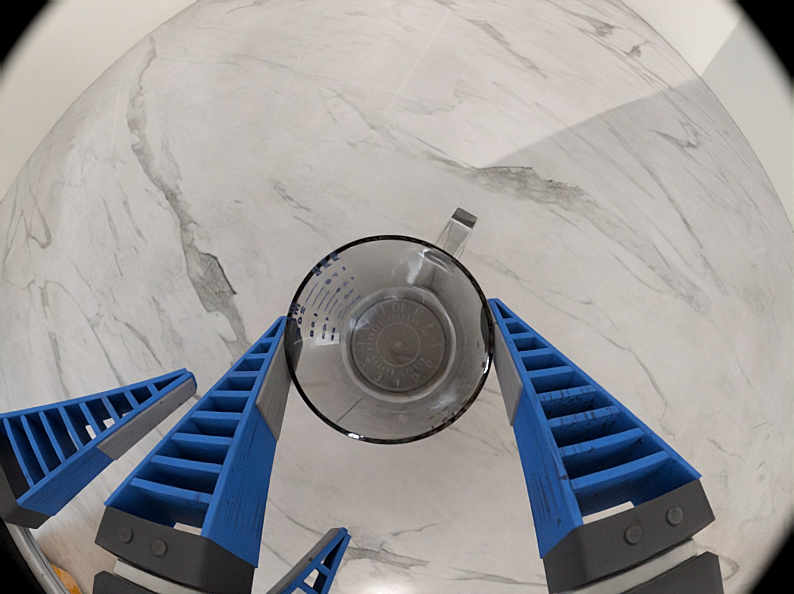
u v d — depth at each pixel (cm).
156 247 21.0
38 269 22.3
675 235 18.7
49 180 24.0
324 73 22.1
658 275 18.5
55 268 22.0
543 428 7.2
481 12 22.4
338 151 20.9
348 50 22.3
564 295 18.8
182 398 10.5
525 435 8.4
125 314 20.5
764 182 18.6
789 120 11.7
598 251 19.0
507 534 17.1
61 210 22.9
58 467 6.0
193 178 21.5
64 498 6.5
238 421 8.4
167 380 9.9
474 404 18.4
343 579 17.2
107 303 20.8
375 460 18.3
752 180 18.7
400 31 22.4
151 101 23.5
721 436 16.4
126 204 21.9
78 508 18.7
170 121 22.7
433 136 20.7
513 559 16.8
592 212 19.4
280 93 22.1
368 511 17.9
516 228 19.5
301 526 17.9
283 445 18.7
